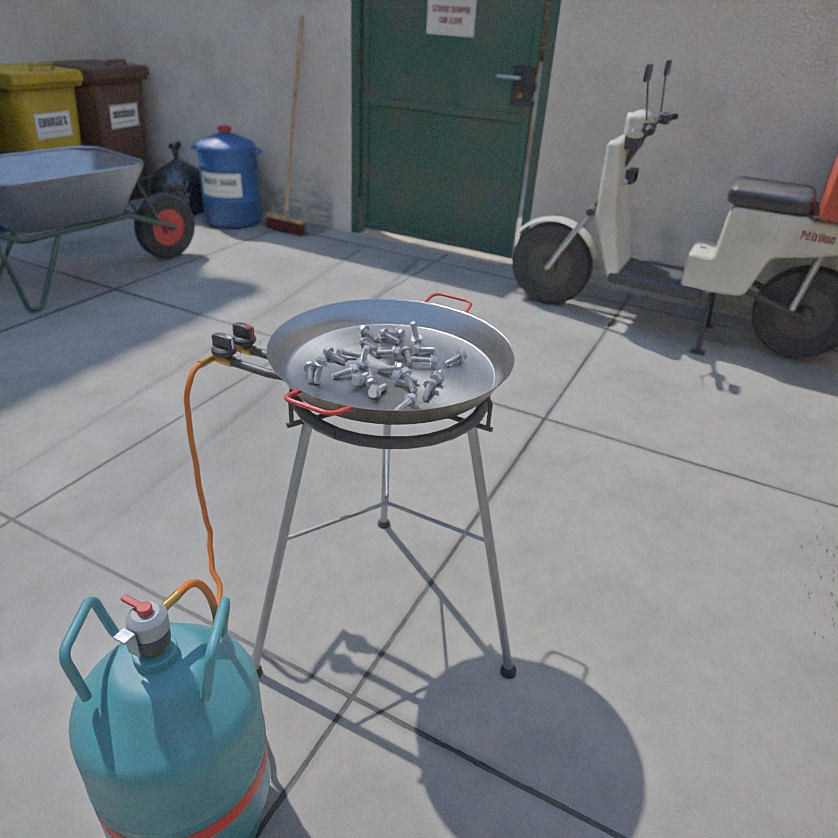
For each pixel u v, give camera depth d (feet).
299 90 14.156
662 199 11.804
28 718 4.783
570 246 11.392
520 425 8.523
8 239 9.927
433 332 4.970
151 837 3.411
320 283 12.379
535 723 4.967
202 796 3.360
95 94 14.649
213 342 4.951
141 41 15.480
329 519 6.786
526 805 4.451
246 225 14.973
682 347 10.828
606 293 12.747
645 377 9.852
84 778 3.304
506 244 13.732
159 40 15.234
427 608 5.856
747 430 8.722
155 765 3.171
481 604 5.929
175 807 3.305
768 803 4.550
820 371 10.347
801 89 10.169
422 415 3.778
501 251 13.799
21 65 13.946
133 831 3.388
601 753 4.793
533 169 12.652
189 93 15.523
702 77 10.690
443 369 4.473
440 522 4.903
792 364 10.507
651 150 11.525
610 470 7.786
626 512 7.142
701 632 5.794
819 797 4.605
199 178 15.444
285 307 11.338
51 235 10.489
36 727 4.729
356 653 5.412
